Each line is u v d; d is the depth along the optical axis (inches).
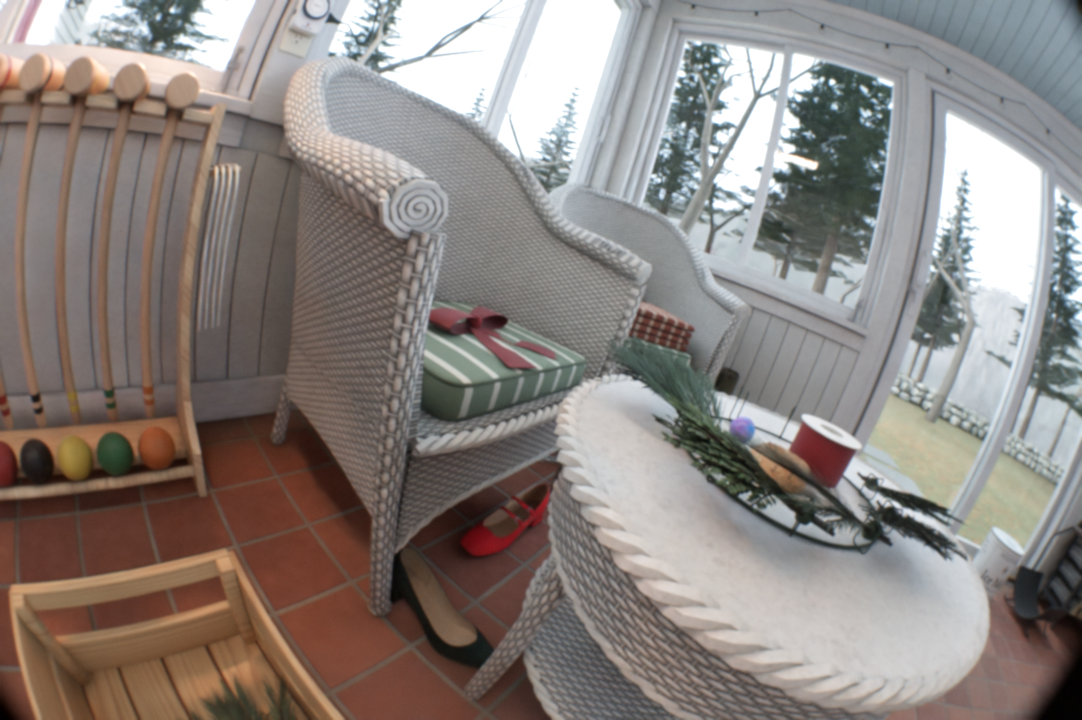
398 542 19.42
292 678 10.49
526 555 29.93
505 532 31.49
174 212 22.50
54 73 6.61
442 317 25.70
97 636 6.14
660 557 8.54
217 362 30.03
